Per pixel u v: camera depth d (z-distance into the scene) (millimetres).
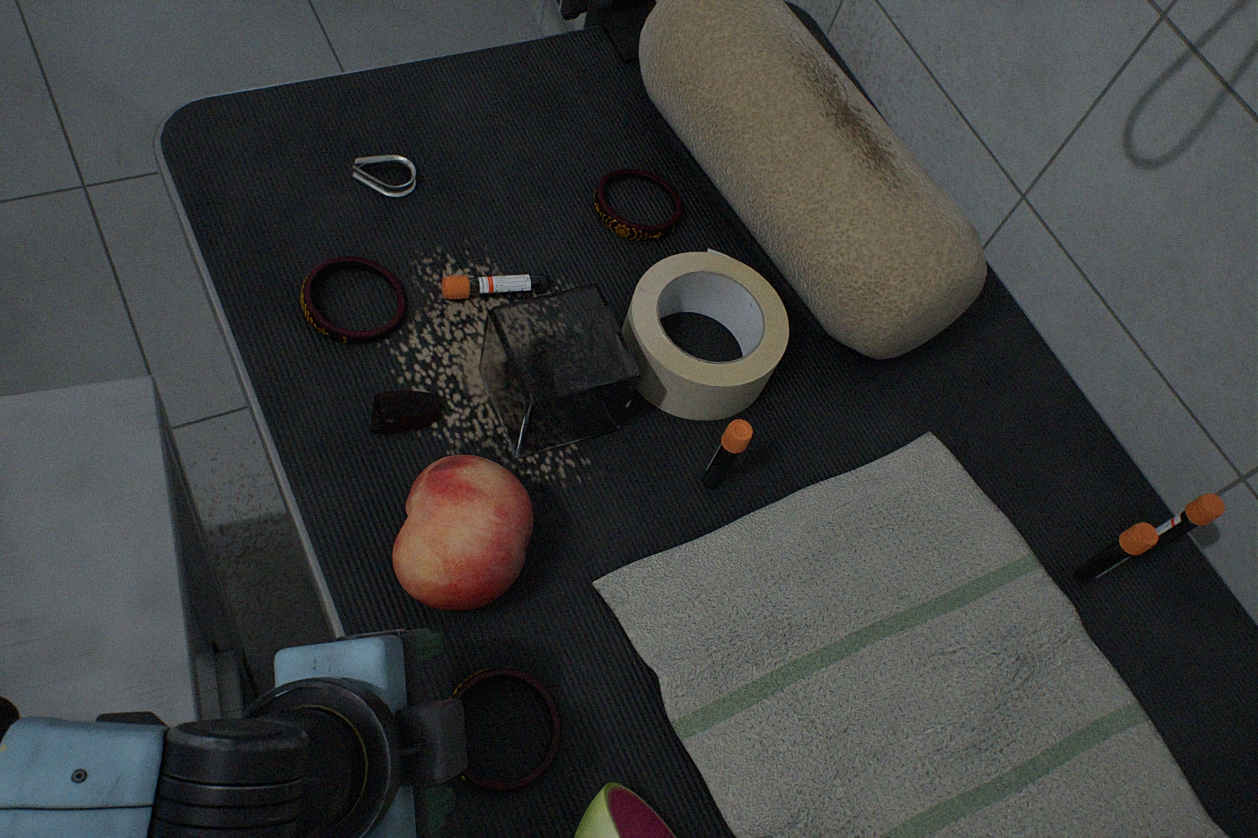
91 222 1513
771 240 825
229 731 375
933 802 691
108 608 672
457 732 499
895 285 760
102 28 1682
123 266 1489
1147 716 747
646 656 697
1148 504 840
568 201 881
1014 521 810
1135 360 951
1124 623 785
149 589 682
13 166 1534
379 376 771
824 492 786
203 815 362
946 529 790
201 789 363
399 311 793
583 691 688
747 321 821
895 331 777
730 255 885
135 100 1628
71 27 1671
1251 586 918
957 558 781
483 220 855
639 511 757
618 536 744
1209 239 856
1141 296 926
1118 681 756
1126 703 749
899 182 776
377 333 777
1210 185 843
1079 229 962
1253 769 749
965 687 725
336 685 451
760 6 841
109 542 692
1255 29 781
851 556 765
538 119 918
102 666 656
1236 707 769
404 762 468
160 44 1688
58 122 1583
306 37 1752
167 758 372
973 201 1065
